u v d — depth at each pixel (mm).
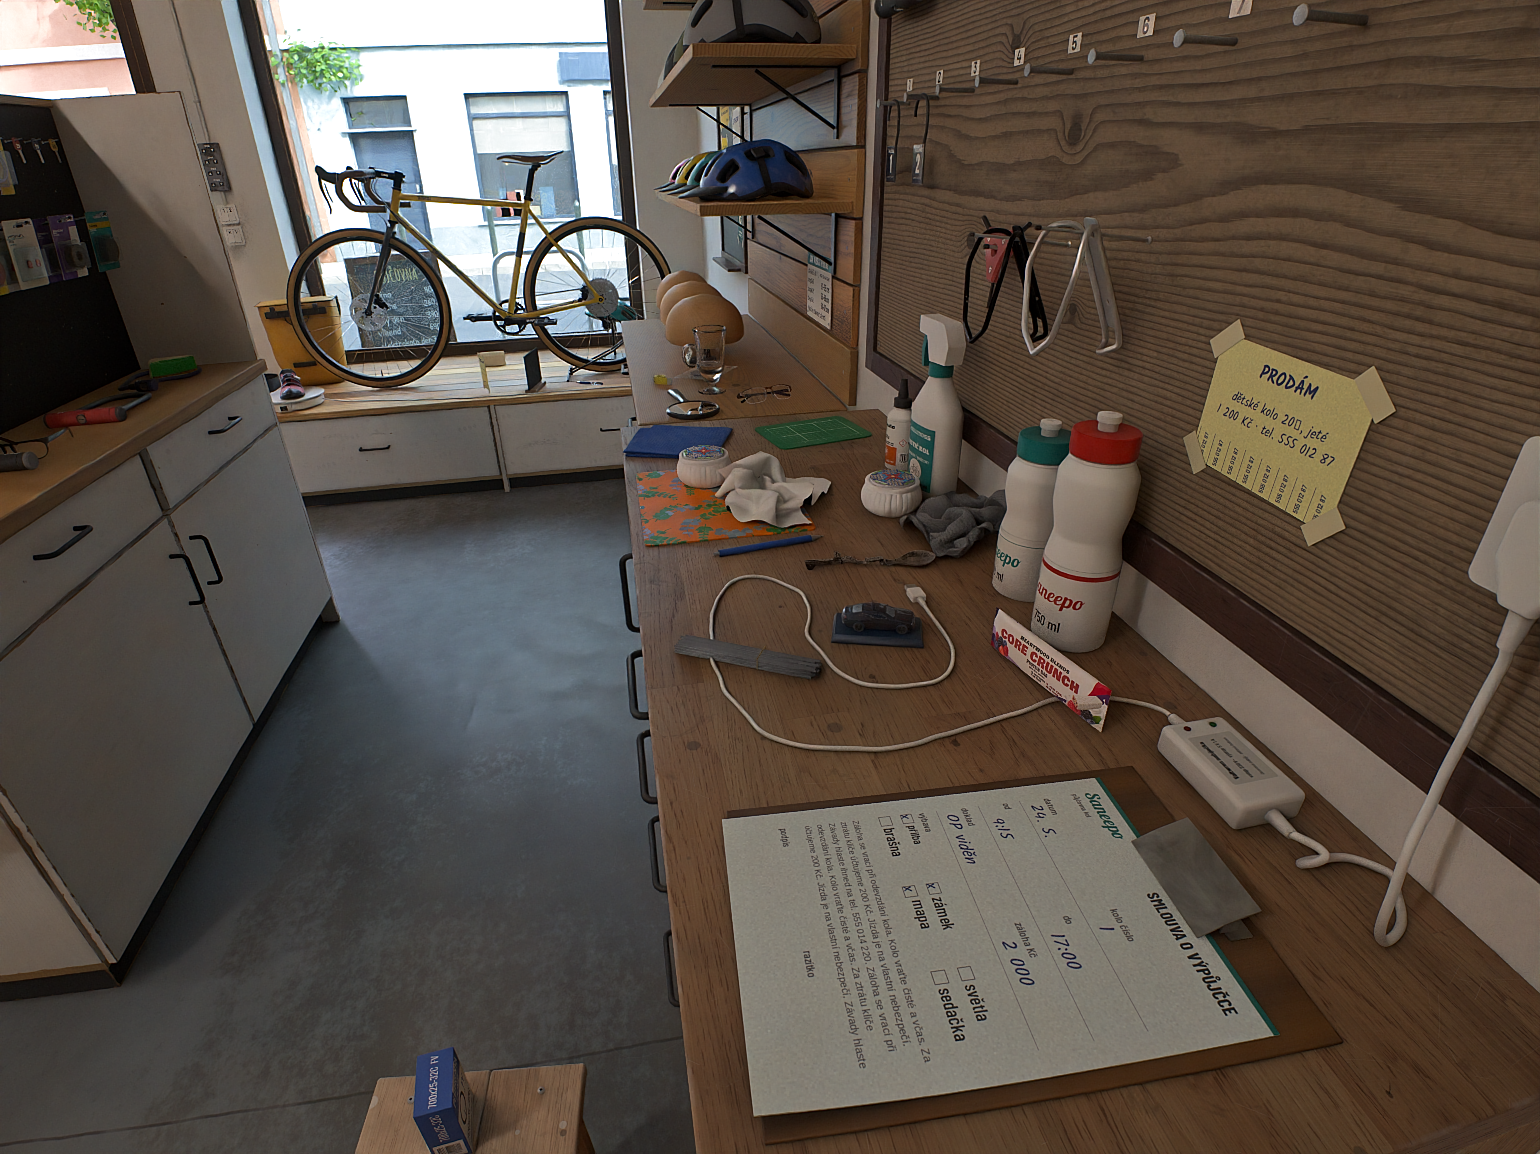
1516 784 415
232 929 1499
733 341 2000
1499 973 438
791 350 2115
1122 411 738
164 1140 1149
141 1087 1220
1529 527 342
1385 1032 411
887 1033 419
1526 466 361
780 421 1439
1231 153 569
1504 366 401
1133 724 655
